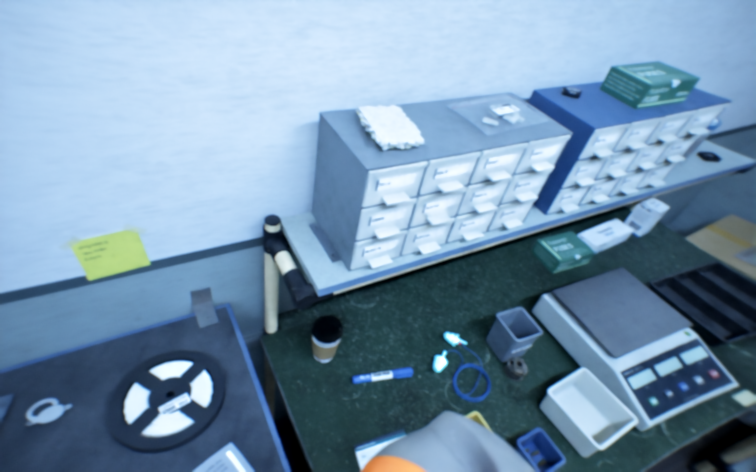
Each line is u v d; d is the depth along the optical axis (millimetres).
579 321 1036
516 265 1296
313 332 888
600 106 907
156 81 586
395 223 712
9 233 633
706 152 1311
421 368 982
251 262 894
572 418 885
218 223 788
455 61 811
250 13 587
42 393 737
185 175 694
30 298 713
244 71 632
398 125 669
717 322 1248
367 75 736
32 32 508
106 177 638
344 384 922
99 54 541
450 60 803
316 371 934
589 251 1323
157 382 754
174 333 844
